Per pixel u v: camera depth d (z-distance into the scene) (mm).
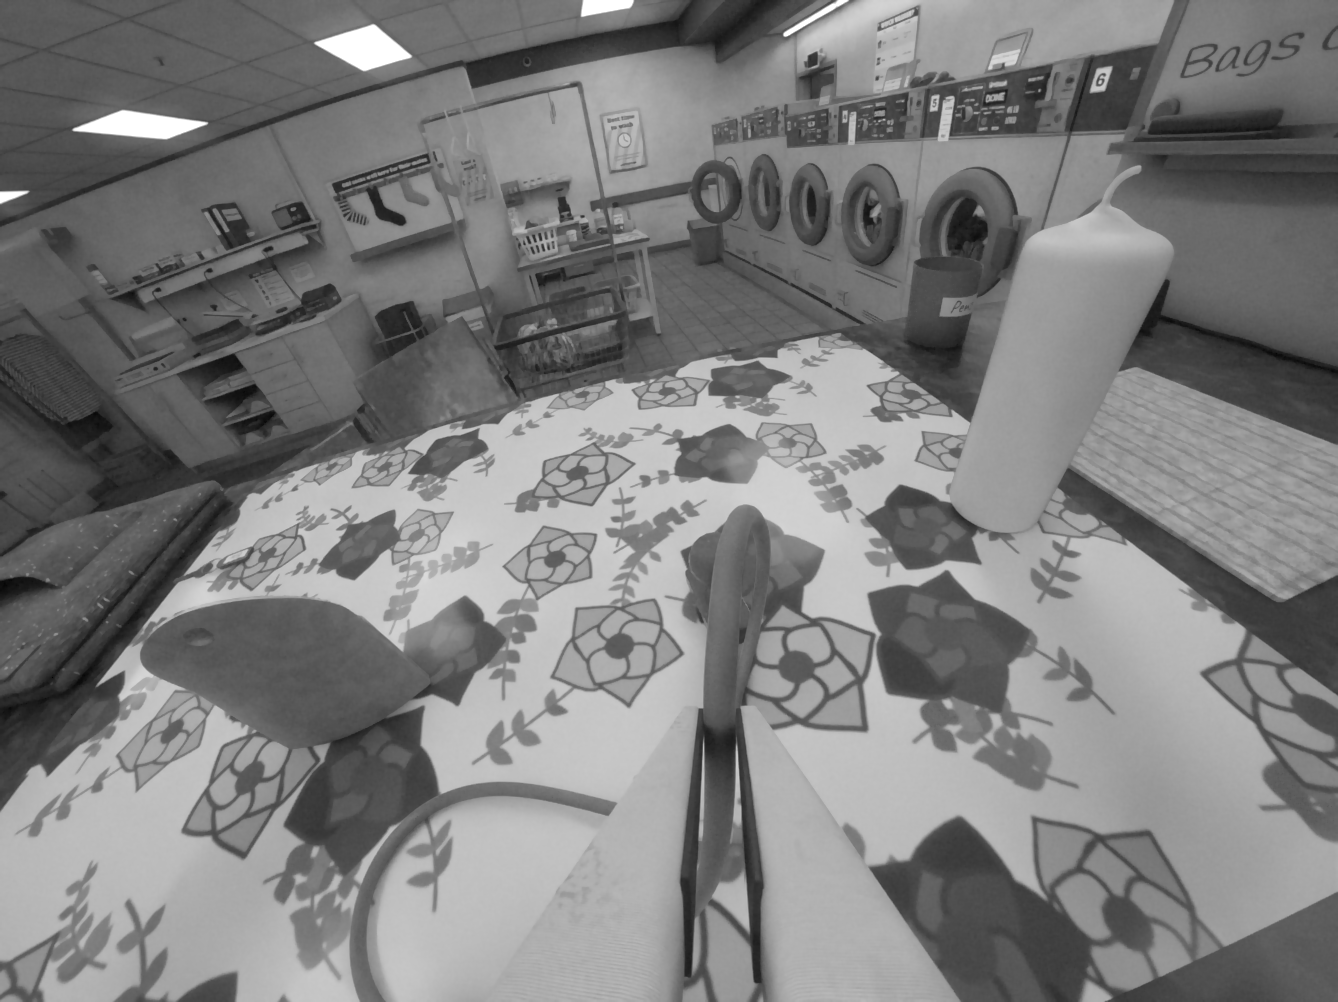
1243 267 418
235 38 2528
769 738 85
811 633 269
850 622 269
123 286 2744
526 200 5638
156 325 2938
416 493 470
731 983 149
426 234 3114
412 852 204
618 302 2242
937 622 255
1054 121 1233
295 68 3298
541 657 290
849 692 235
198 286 3054
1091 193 1205
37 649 314
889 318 2481
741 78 5090
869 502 345
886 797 191
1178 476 294
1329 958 116
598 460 454
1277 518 248
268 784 240
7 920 190
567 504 409
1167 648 208
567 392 588
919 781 193
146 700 304
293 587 385
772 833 56
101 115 2859
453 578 360
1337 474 263
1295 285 380
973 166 1596
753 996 145
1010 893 152
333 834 214
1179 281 483
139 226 2722
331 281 3293
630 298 3433
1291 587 212
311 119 2605
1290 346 396
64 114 2646
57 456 3240
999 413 252
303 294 3000
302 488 534
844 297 2848
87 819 232
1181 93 418
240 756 257
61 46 1977
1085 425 228
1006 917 147
